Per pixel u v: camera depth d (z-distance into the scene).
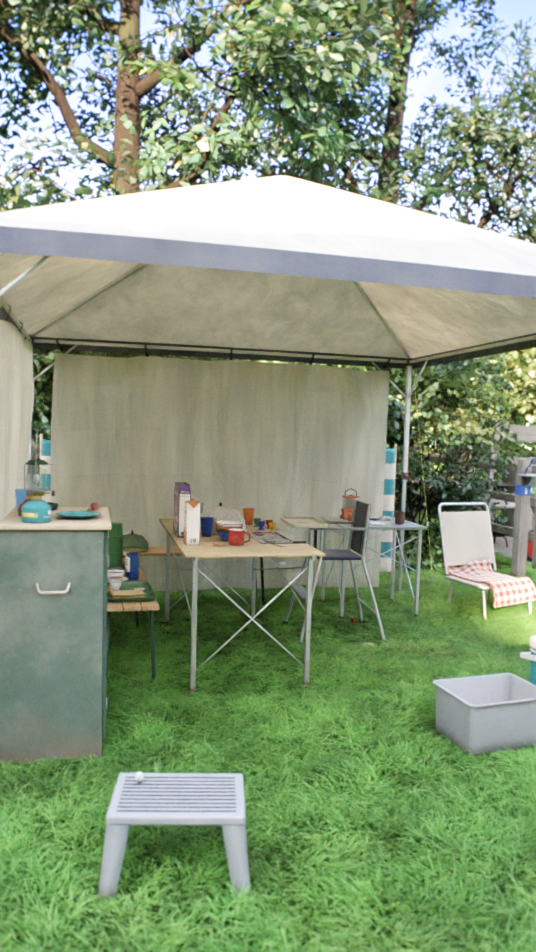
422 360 5.543
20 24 9.395
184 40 9.682
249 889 1.954
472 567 5.505
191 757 2.806
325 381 5.604
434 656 4.139
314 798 2.512
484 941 1.782
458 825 2.357
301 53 6.988
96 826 2.260
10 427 3.839
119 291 4.769
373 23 10.304
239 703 3.365
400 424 7.527
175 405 5.362
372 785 2.596
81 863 2.055
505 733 2.954
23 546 2.669
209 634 4.533
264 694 3.536
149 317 5.053
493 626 4.908
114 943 1.756
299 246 2.579
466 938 1.778
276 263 2.492
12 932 1.741
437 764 2.772
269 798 2.457
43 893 1.902
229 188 3.399
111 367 5.181
